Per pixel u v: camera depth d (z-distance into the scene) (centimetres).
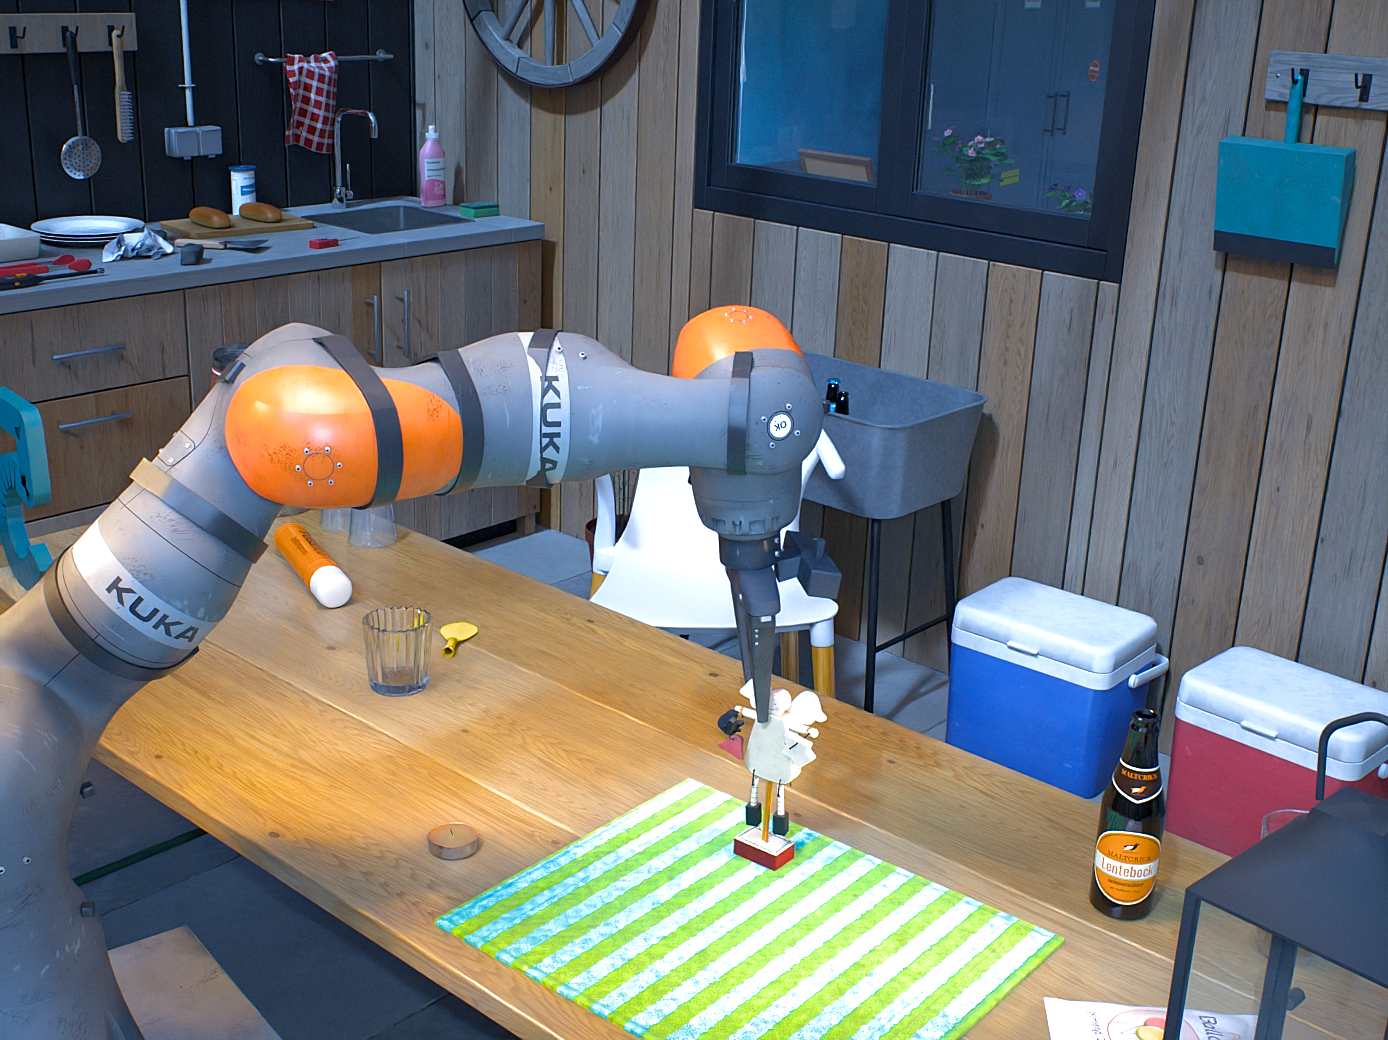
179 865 305.1
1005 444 372.1
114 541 137.9
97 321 359.7
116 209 420.7
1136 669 341.5
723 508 153.0
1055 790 184.3
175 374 377.2
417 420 135.5
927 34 365.5
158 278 367.2
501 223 446.8
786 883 163.3
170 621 139.0
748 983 147.4
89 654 138.9
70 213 412.0
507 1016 144.2
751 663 158.6
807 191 396.3
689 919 156.7
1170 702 358.2
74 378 358.9
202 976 176.7
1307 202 308.5
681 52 410.7
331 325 406.2
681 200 421.4
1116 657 332.3
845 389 390.1
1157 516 350.5
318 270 400.0
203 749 185.8
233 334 386.0
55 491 362.1
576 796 178.9
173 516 138.8
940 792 182.8
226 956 279.0
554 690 203.7
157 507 139.0
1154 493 349.8
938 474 357.0
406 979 274.8
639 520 340.0
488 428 139.7
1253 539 337.0
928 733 367.7
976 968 150.9
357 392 134.0
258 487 135.1
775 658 402.9
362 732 191.2
